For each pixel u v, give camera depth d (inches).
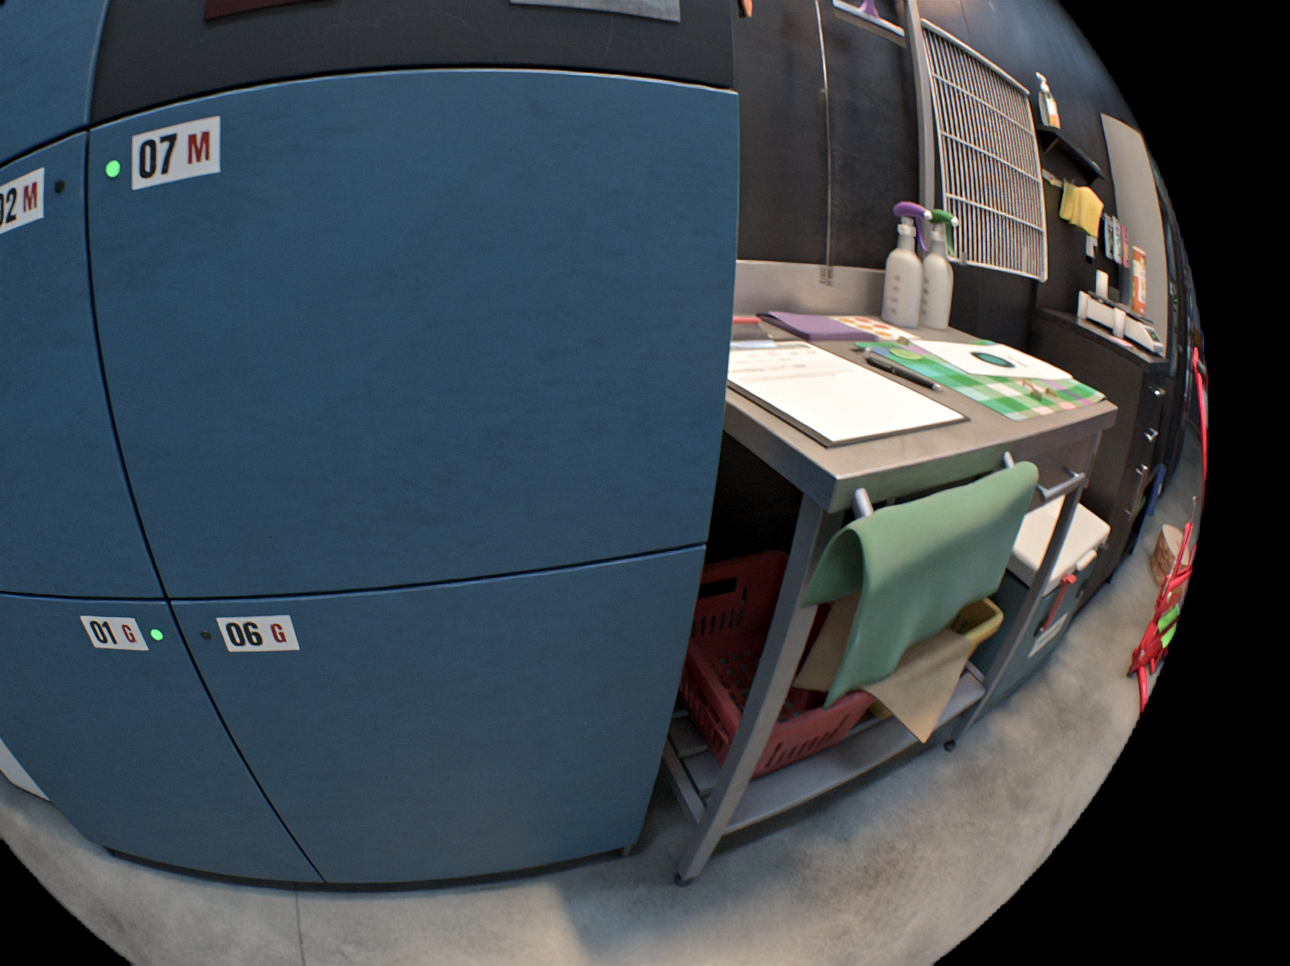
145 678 18.03
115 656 17.41
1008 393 23.24
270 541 17.27
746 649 40.65
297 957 21.35
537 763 23.92
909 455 17.09
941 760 33.65
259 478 16.49
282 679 19.28
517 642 20.81
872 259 39.11
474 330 16.44
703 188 16.35
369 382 16.28
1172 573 23.45
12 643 16.03
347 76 13.13
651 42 14.59
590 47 14.36
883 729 31.07
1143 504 45.88
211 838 22.50
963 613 34.27
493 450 17.87
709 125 15.66
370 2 12.58
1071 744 26.79
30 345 13.08
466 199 15.09
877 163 36.35
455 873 27.12
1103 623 40.04
